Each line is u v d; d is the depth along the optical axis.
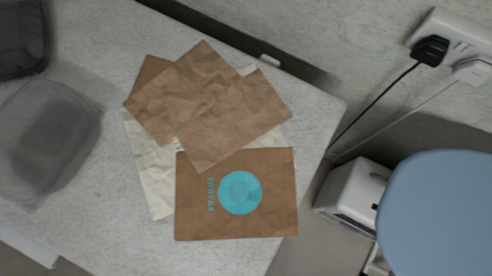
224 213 0.612
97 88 0.675
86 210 0.615
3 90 0.674
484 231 0.578
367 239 1.414
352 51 0.683
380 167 1.035
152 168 0.632
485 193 0.594
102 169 0.634
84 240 0.602
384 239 0.575
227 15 0.797
